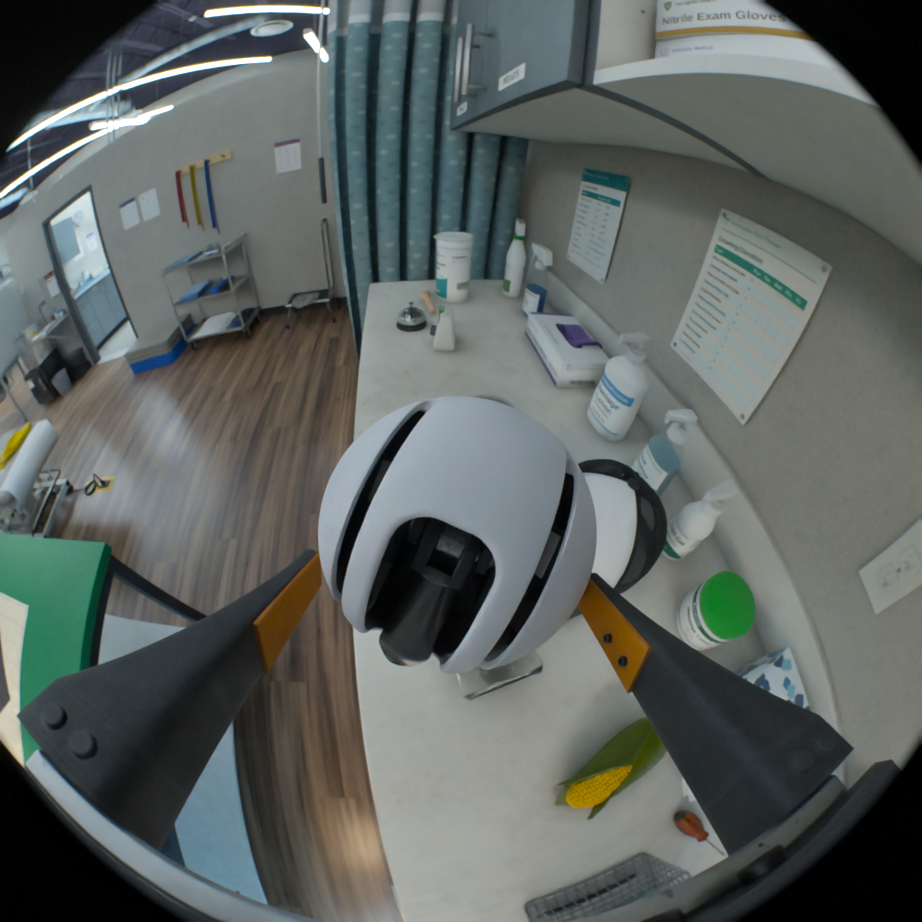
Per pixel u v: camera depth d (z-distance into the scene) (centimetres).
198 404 193.7
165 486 146.5
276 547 133.0
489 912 11.3
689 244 43.2
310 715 88.9
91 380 218.3
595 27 11.7
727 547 42.6
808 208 18.8
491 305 96.1
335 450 173.0
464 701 30.9
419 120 71.7
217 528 134.9
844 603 20.5
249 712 84.5
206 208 184.2
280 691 92.9
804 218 20.2
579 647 35.3
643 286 58.6
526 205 105.3
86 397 198.8
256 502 147.2
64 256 163.4
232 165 164.9
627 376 50.4
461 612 10.8
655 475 46.6
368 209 94.9
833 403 24.1
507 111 37.2
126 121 118.6
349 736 85.9
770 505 35.8
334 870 45.8
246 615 5.1
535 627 6.3
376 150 79.4
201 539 129.7
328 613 116.7
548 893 13.0
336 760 78.9
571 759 25.9
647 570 35.9
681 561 43.1
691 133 21.3
